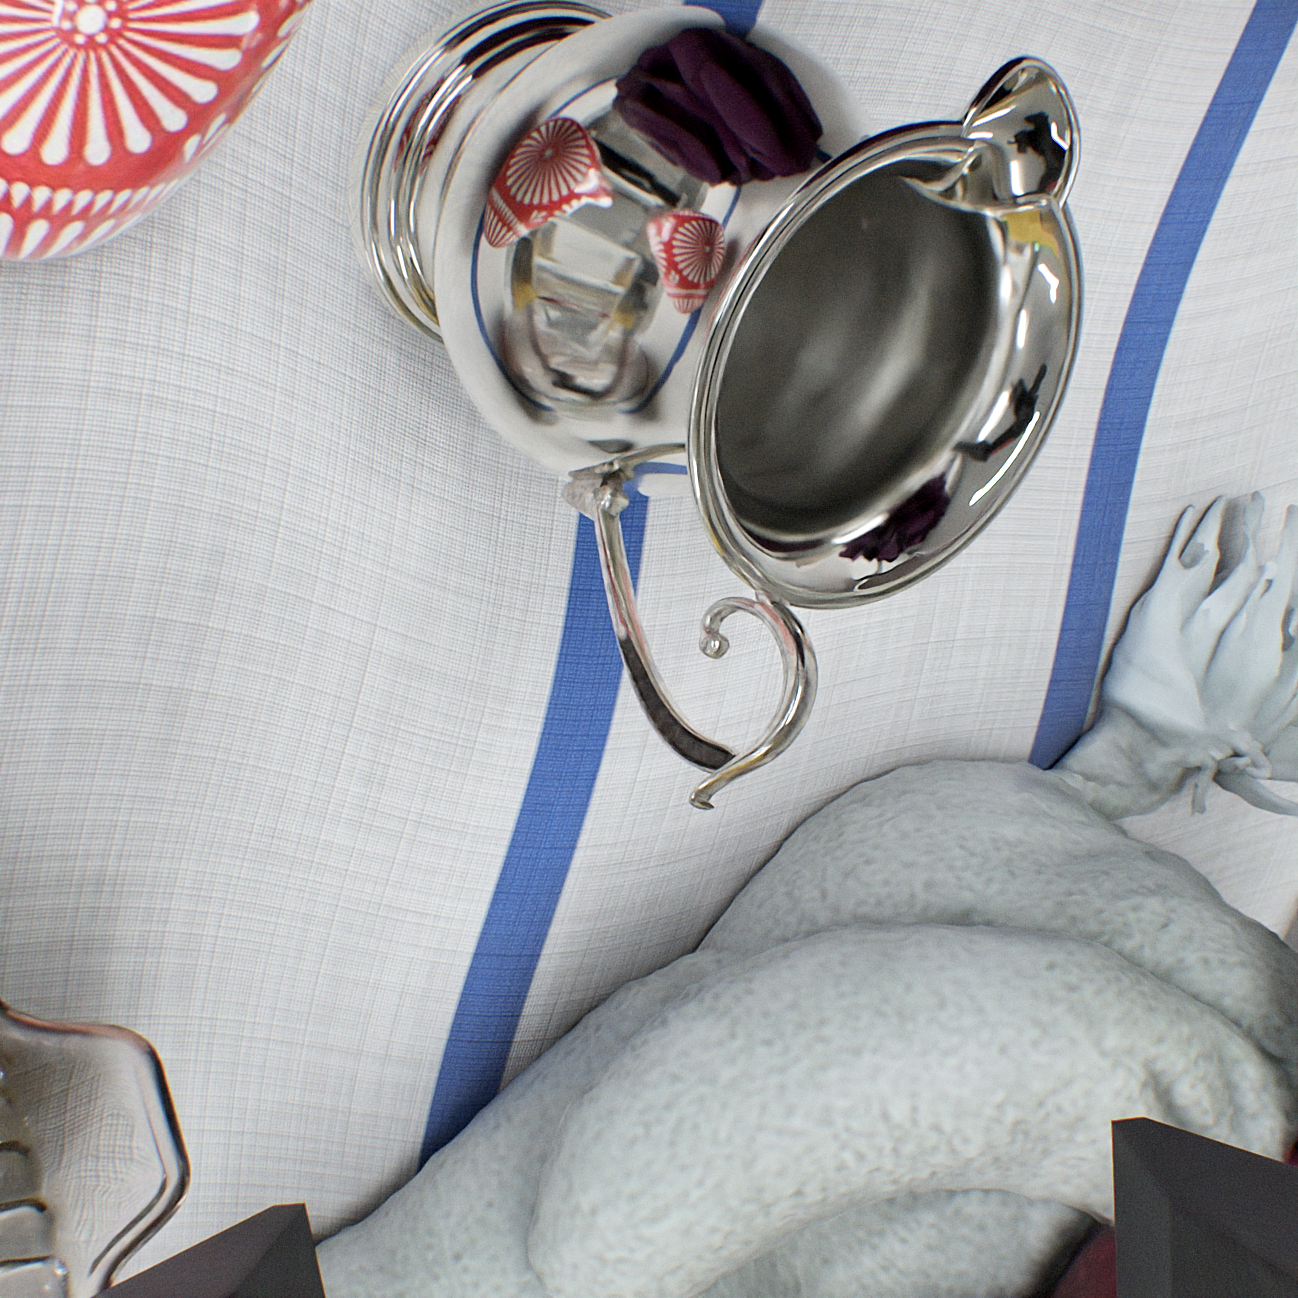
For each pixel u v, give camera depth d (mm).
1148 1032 368
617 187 285
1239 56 427
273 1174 398
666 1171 359
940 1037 361
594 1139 363
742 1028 363
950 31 382
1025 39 393
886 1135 360
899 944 371
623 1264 363
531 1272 386
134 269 312
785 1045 361
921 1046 360
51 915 348
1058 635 465
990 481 304
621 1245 362
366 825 378
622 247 284
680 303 281
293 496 343
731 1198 359
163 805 352
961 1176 370
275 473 340
